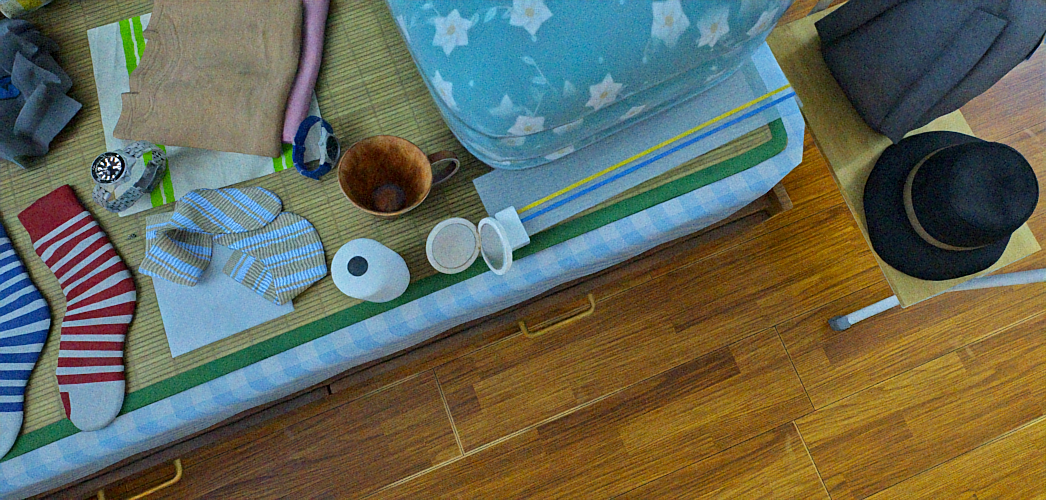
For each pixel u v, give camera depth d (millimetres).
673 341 1108
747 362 1100
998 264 965
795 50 1048
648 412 1081
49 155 656
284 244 626
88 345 602
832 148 1009
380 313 619
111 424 598
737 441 1070
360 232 636
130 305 613
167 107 641
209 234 626
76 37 687
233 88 640
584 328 1114
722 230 866
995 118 1203
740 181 654
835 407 1082
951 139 971
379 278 520
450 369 1098
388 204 627
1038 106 1208
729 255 1143
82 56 681
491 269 613
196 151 654
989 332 1110
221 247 631
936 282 959
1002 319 1116
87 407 590
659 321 1116
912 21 828
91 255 623
